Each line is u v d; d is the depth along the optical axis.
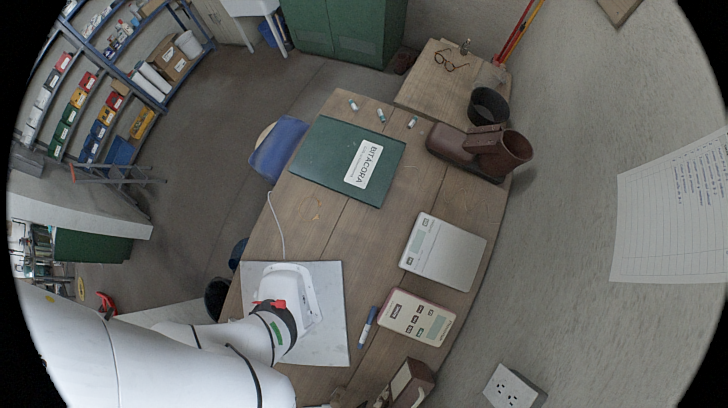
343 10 1.046
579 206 0.298
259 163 0.910
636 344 0.087
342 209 0.579
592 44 0.275
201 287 1.208
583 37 0.310
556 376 0.179
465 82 0.837
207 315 0.863
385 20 1.056
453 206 0.582
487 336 0.408
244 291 0.512
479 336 0.437
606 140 0.248
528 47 0.741
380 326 0.514
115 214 0.918
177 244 1.270
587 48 0.299
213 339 0.213
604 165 0.248
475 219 0.575
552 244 0.345
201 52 1.591
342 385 0.472
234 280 0.532
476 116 0.719
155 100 1.322
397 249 0.557
